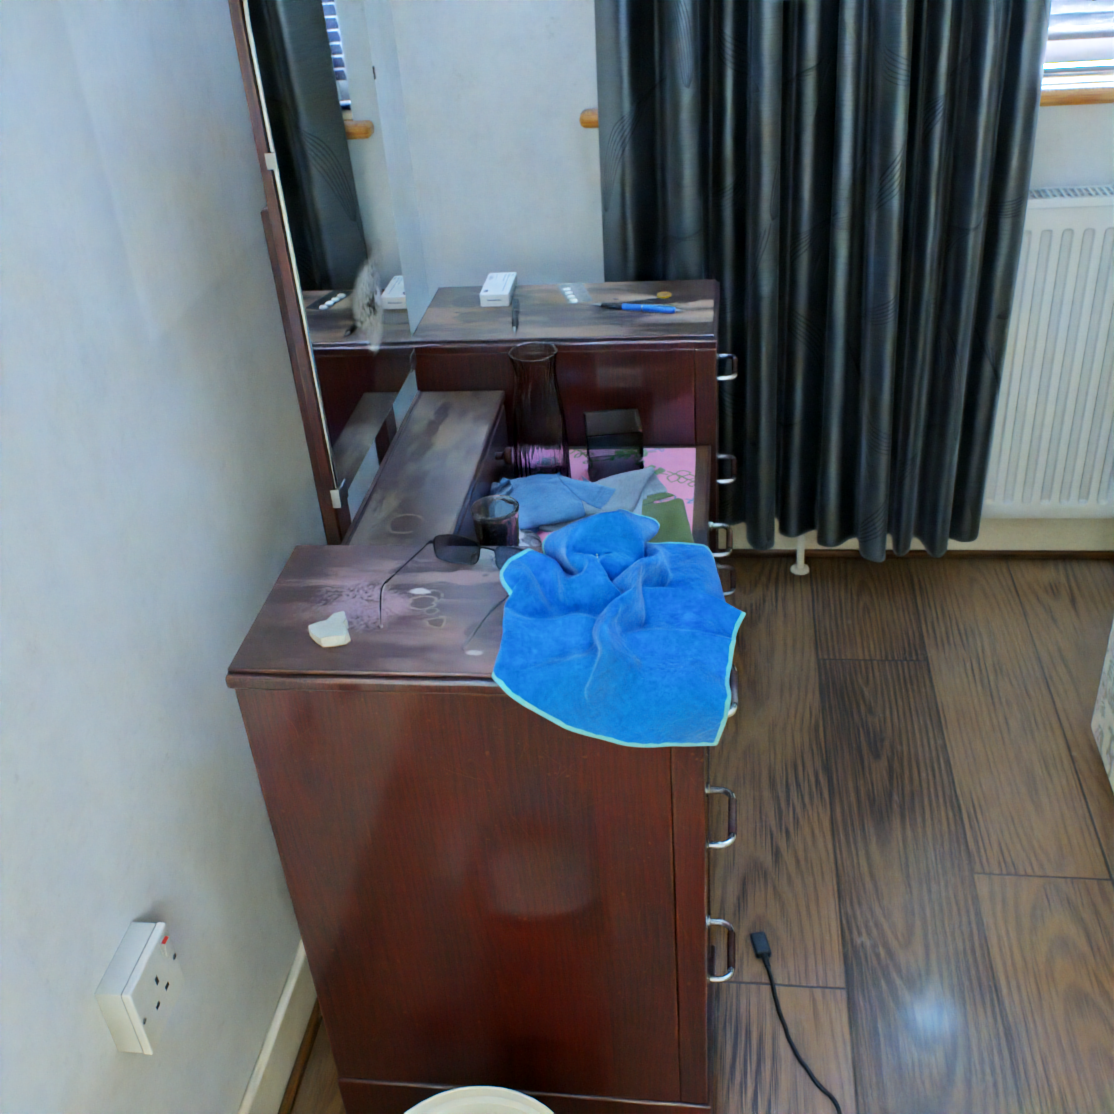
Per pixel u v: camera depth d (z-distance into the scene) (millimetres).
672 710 1112
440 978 1382
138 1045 1162
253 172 1489
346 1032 1460
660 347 1773
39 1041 1039
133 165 1191
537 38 2076
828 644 2278
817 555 2519
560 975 1352
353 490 1890
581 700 1120
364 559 1324
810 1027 1603
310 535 1699
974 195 1957
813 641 2289
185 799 1315
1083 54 2105
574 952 1328
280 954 1596
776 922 1750
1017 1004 1607
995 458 2289
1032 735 2031
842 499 2316
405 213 2178
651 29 1973
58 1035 1069
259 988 1525
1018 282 2106
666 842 1220
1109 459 2260
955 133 1979
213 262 1376
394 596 1258
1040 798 1911
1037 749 2002
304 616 1242
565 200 2219
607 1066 1429
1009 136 1953
